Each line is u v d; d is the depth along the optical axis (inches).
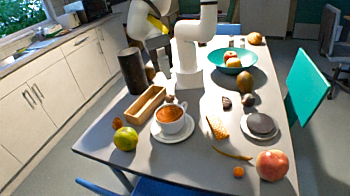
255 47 40.65
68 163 54.72
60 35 63.33
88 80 75.04
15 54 56.32
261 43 42.40
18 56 57.01
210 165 17.69
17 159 46.48
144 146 21.18
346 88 58.21
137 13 18.05
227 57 32.60
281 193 13.68
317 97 23.34
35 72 51.07
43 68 53.73
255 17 112.90
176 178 17.08
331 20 47.18
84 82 72.91
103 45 81.30
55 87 59.27
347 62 49.60
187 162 18.47
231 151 18.64
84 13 73.29
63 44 60.19
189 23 23.79
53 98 58.85
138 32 18.91
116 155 20.54
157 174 17.76
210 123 21.94
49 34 65.07
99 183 47.48
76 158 56.26
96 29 75.29
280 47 105.94
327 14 50.71
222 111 24.15
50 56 55.72
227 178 16.12
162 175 17.59
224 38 48.42
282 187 14.10
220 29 53.35
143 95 27.60
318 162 40.89
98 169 51.69
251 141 19.19
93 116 74.80
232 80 30.07
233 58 30.49
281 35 113.29
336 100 58.44
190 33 23.73
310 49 98.67
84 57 71.17
